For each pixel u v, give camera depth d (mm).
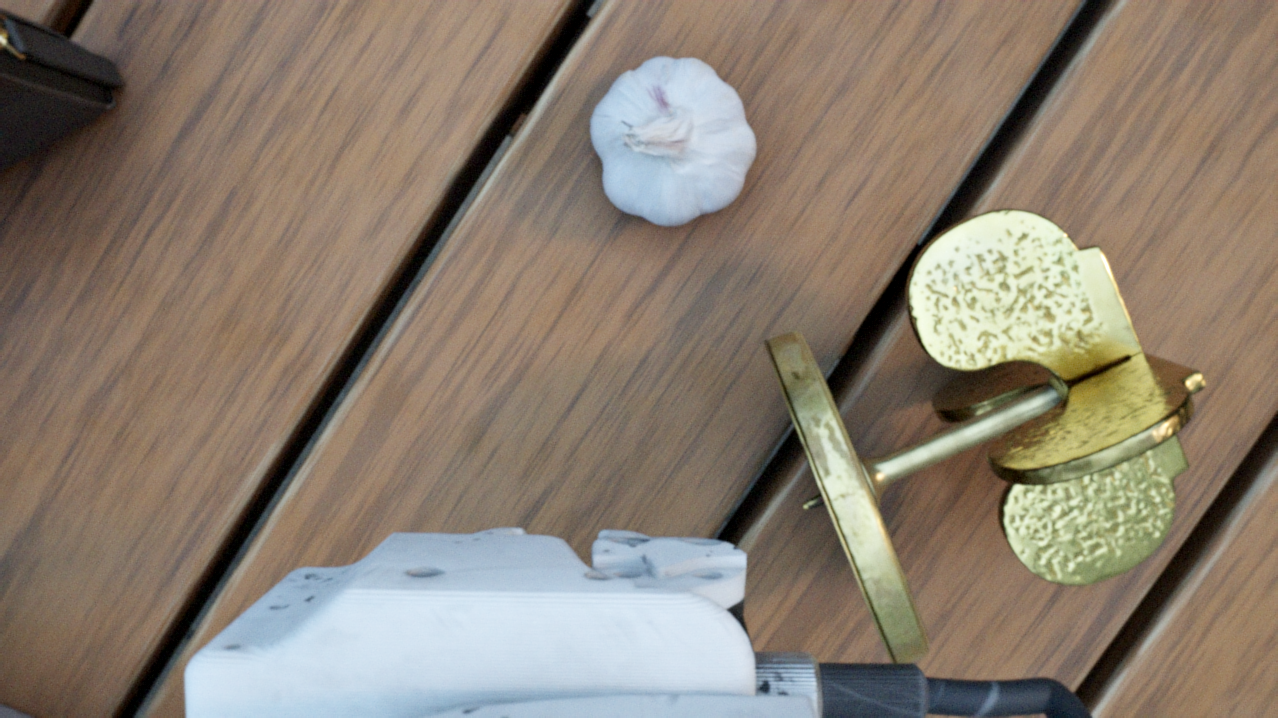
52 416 317
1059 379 261
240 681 103
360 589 104
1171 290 319
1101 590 329
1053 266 256
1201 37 312
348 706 103
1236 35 312
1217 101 314
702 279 316
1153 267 319
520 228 314
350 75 308
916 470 267
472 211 313
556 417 320
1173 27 311
